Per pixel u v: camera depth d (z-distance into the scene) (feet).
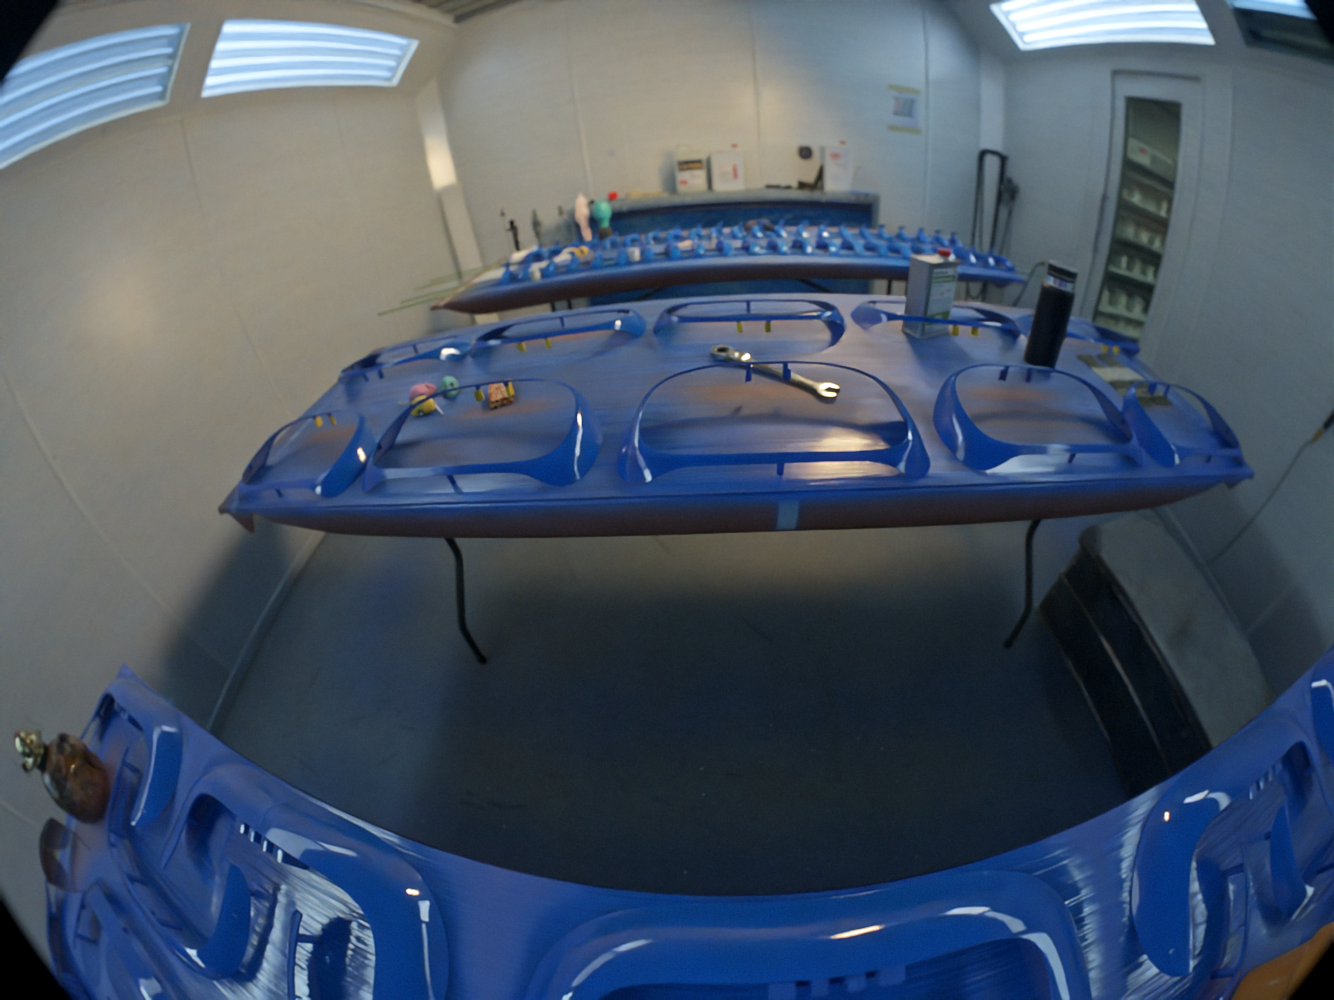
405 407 2.850
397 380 3.287
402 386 3.163
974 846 2.251
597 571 4.790
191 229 2.651
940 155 7.178
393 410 2.850
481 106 6.989
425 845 0.882
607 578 4.707
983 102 5.994
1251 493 2.414
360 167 5.502
